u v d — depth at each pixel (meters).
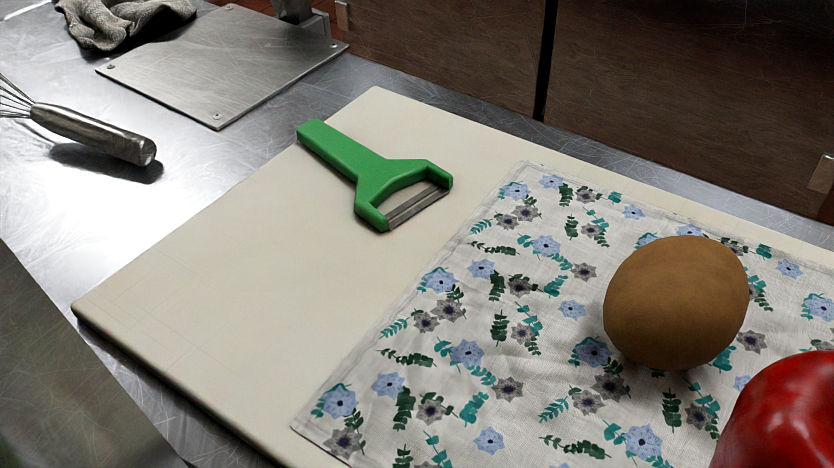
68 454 0.253
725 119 1.491
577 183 0.466
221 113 0.560
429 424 0.333
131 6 0.673
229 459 0.336
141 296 0.402
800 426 0.227
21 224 0.471
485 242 0.426
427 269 0.410
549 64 1.768
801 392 0.236
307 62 0.618
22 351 0.224
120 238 0.457
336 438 0.329
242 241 0.434
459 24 1.788
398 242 0.430
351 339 0.374
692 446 0.321
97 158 0.525
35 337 0.227
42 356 0.232
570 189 0.462
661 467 0.313
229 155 0.523
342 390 0.349
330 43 0.644
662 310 0.321
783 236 0.424
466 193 0.463
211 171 0.509
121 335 0.381
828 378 0.240
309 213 0.452
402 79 0.599
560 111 1.751
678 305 0.320
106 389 0.262
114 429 0.271
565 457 0.318
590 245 0.421
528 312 0.383
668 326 0.319
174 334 0.380
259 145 0.532
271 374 0.358
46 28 0.693
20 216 0.477
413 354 0.364
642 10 1.463
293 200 0.463
